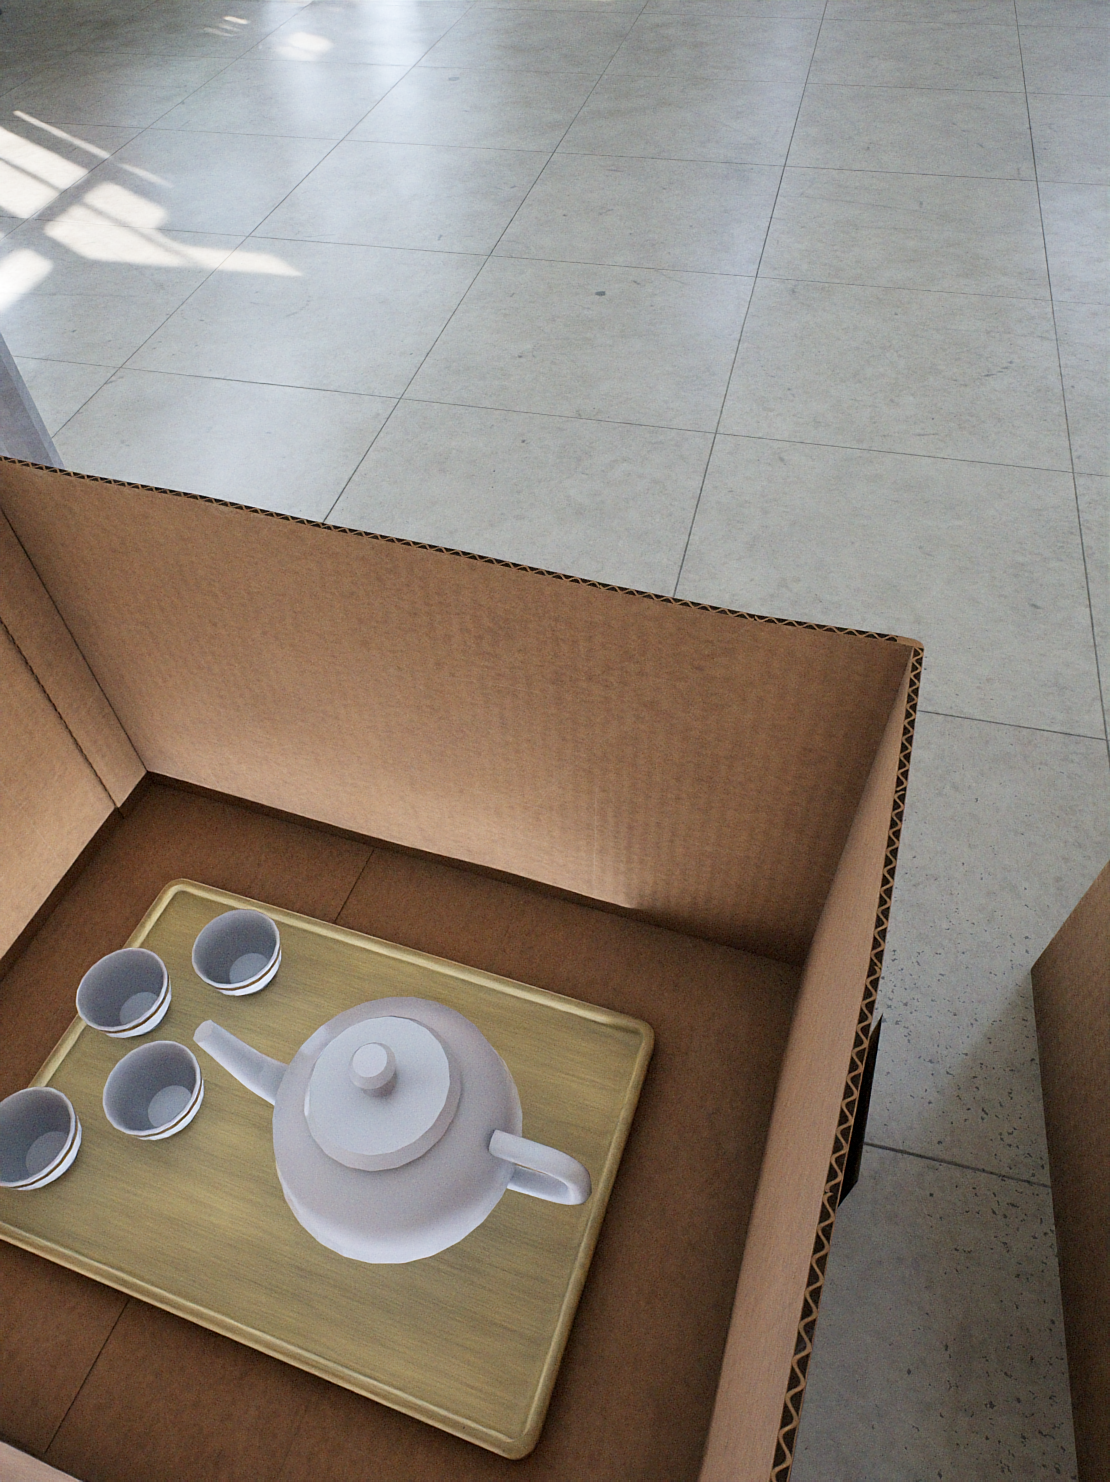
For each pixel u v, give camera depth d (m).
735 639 0.397
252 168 1.343
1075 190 1.203
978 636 0.733
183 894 0.596
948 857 0.613
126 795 0.640
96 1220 0.483
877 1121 0.514
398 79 1.545
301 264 1.157
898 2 1.694
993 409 0.917
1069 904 0.590
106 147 1.411
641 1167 0.496
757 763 0.447
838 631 0.377
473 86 1.512
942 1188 0.492
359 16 1.760
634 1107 0.499
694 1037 0.538
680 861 0.526
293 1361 0.434
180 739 0.610
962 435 0.893
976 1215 0.484
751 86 1.467
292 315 1.080
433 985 0.555
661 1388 0.437
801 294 1.067
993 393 0.934
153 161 1.372
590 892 0.579
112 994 0.544
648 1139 0.505
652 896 0.560
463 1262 0.465
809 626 0.380
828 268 1.102
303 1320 0.452
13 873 0.565
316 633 0.484
